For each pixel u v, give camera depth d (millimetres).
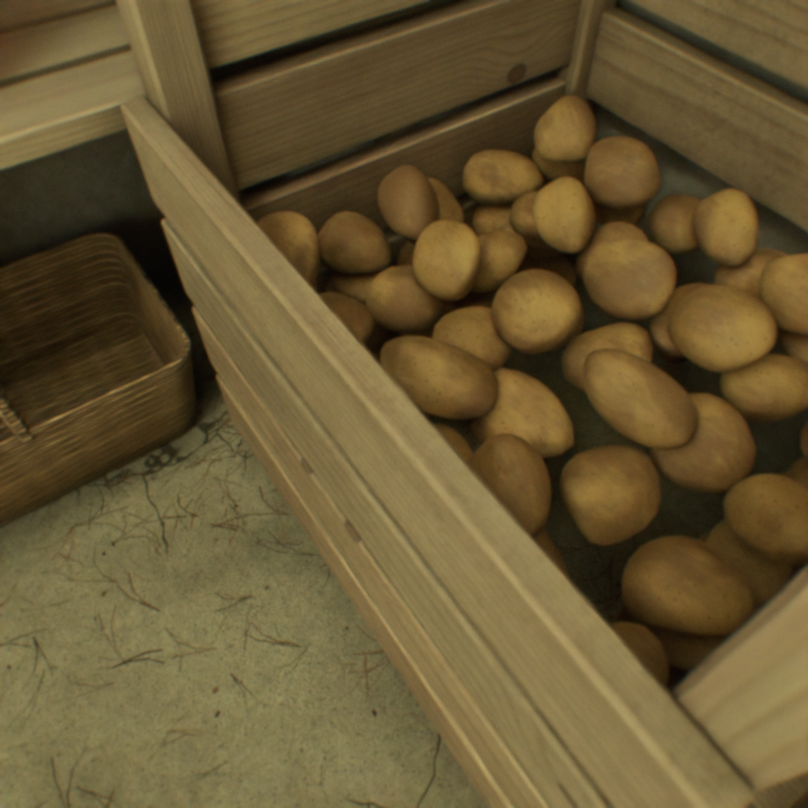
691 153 574
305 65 471
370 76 506
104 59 485
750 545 399
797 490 393
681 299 486
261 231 363
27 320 797
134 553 687
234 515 712
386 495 336
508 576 248
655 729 216
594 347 458
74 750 579
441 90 553
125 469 746
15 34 508
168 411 718
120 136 768
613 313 466
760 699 183
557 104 571
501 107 606
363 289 567
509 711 330
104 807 554
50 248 807
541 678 268
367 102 519
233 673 616
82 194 787
